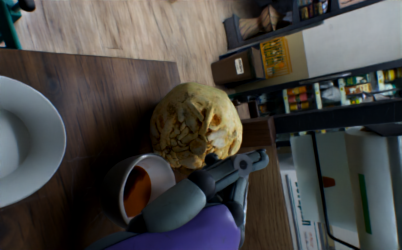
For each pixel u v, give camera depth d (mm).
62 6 1047
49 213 181
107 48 1242
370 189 385
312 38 2418
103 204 192
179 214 124
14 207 162
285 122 383
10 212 159
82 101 218
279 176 364
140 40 1486
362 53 2234
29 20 917
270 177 370
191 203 129
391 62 1633
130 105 271
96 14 1208
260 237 403
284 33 2541
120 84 262
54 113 168
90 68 230
